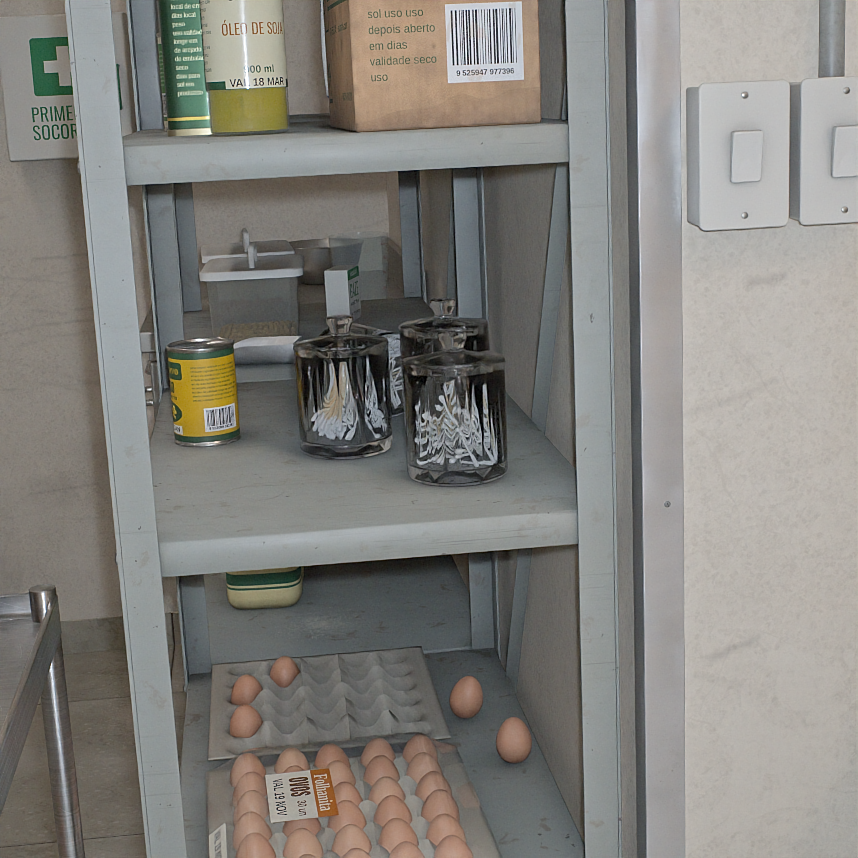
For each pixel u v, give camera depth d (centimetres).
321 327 242.6
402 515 133.4
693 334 126.6
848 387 129.3
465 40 127.9
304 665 198.2
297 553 130.3
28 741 314.1
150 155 121.4
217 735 179.9
